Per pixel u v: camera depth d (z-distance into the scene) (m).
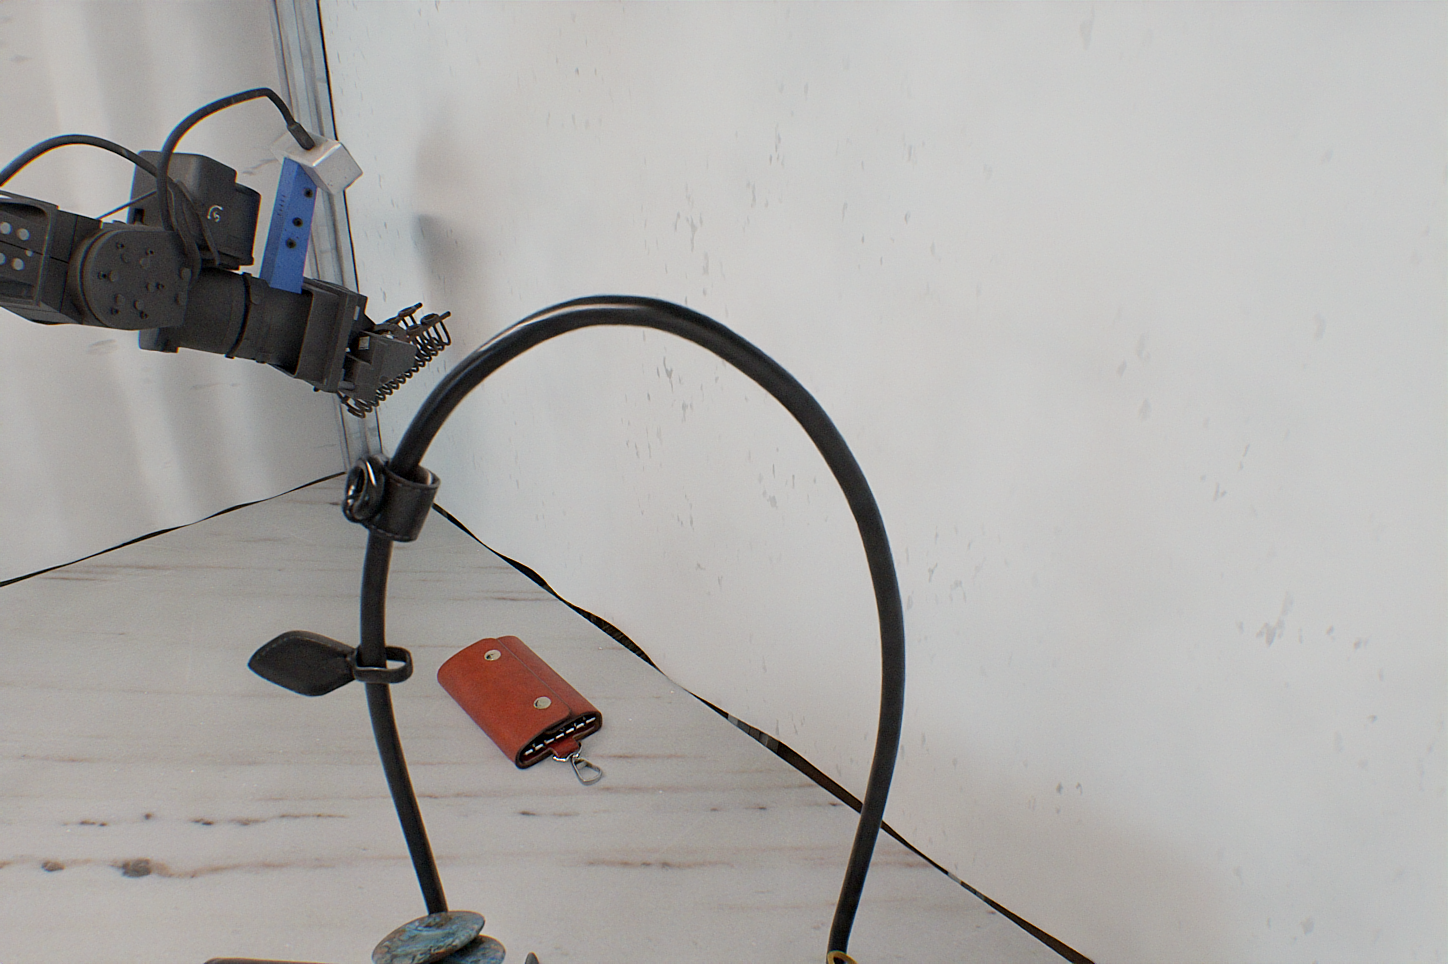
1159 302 0.393
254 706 0.698
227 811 0.613
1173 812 0.467
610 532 0.753
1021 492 0.467
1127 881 0.501
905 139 0.458
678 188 0.567
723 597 0.666
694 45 0.525
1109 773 0.486
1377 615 0.367
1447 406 0.330
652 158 0.578
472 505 0.892
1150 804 0.476
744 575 0.645
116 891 0.557
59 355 0.792
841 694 0.618
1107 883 0.510
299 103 0.822
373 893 0.563
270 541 0.891
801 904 0.565
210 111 0.587
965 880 0.580
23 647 0.747
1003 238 0.433
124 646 0.753
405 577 0.847
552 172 0.654
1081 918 0.531
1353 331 0.348
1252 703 0.419
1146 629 0.446
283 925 0.542
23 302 0.526
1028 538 0.473
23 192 0.736
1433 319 0.327
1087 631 0.467
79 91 0.739
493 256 0.744
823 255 0.517
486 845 0.597
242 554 0.871
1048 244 0.418
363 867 0.579
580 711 0.670
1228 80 0.349
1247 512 0.397
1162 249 0.385
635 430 0.683
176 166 0.614
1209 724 0.439
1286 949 0.439
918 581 0.536
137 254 0.567
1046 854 0.531
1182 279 0.384
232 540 0.891
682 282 0.590
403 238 0.837
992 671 0.515
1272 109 0.343
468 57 0.684
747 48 0.503
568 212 0.658
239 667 0.736
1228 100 0.351
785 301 0.545
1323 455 0.368
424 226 0.804
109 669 0.728
